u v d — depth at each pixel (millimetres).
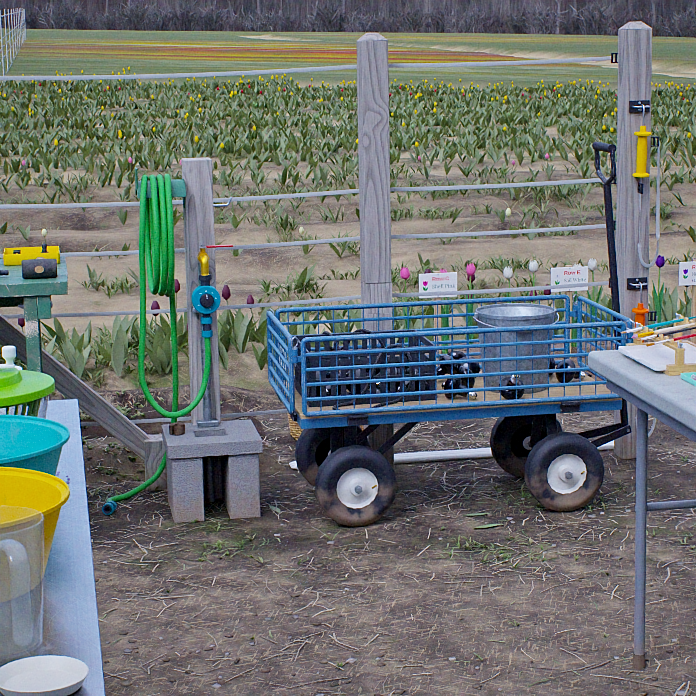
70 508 2386
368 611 4268
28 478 2154
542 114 25350
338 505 4968
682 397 3307
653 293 7168
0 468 2180
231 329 7382
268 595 4406
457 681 3793
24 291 4657
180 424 5162
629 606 4267
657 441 5983
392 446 5578
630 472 5568
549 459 5063
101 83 29845
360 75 5357
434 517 5091
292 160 17177
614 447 5810
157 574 4598
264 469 5675
